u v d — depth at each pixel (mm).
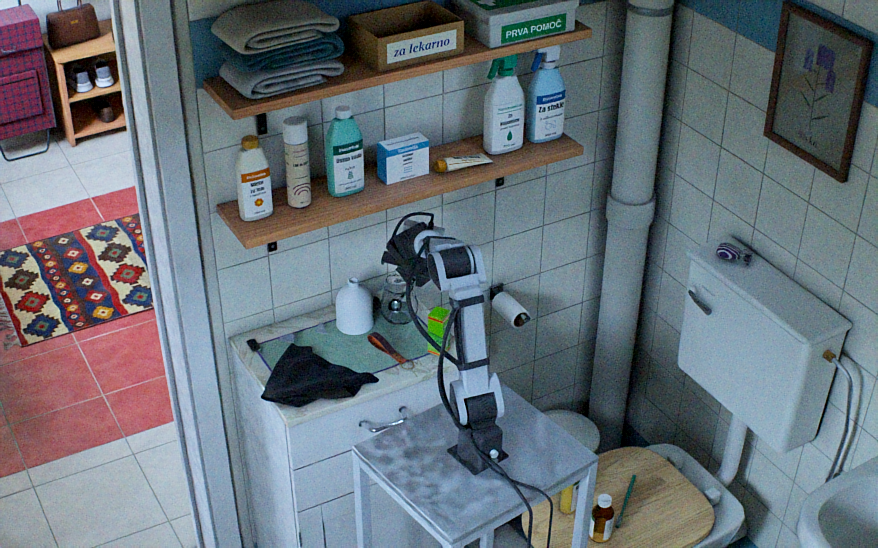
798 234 2620
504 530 3367
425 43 2386
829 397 2674
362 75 2358
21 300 4320
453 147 2730
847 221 2466
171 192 2439
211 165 2471
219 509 2980
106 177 5100
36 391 3888
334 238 2733
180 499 3473
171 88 2316
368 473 2358
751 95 2626
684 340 2906
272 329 2750
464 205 2877
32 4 5230
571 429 3251
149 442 3682
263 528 3007
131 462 3605
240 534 3091
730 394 2797
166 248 2527
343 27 2455
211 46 2327
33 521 3385
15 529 3356
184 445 3002
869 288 2461
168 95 2321
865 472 2366
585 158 2996
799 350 2518
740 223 2795
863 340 2521
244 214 2454
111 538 3336
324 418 2545
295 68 2286
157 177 2425
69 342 4114
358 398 2548
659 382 3308
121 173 5127
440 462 2334
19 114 5137
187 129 2402
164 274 2622
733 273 2696
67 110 5232
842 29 2295
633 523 2768
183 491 3501
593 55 2832
